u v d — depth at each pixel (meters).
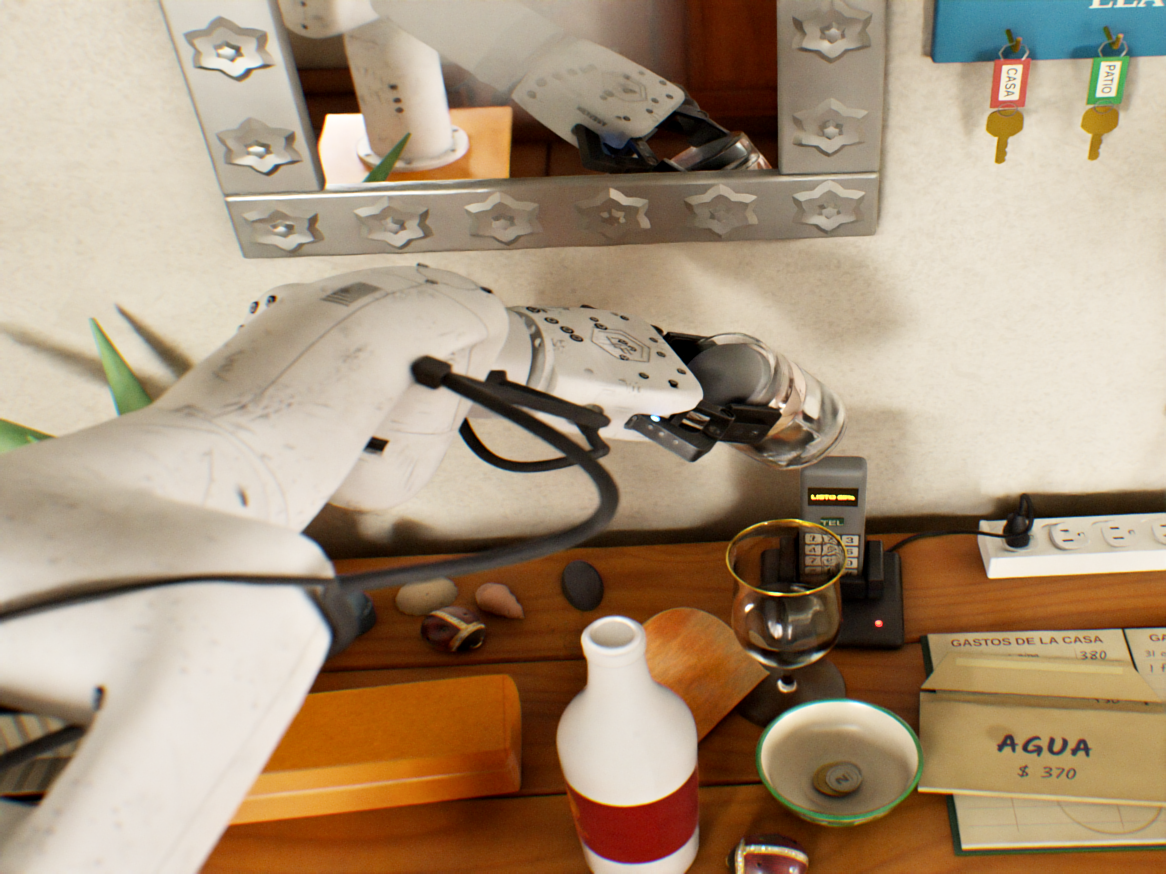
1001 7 0.953
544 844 1.032
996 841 1.023
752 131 1.010
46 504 0.465
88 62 0.956
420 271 0.715
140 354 1.131
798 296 1.131
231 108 0.963
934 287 1.133
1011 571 1.238
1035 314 1.159
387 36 0.943
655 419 0.872
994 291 1.139
